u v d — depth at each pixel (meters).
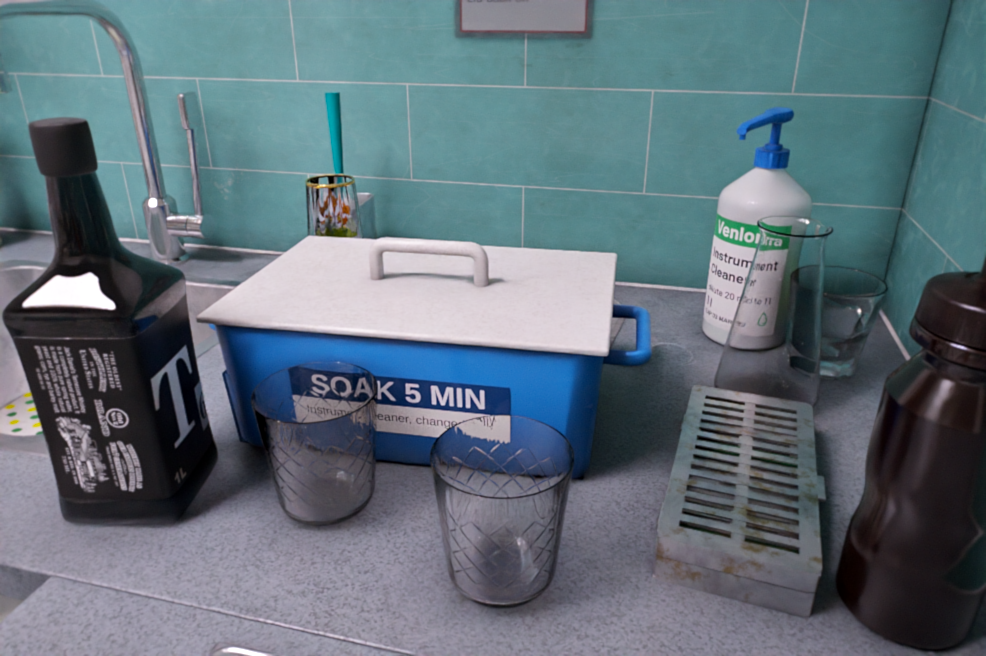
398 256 0.657
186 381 0.512
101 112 1.019
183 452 0.508
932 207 0.711
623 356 0.539
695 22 0.782
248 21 0.910
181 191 1.039
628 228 0.893
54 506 0.522
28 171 1.094
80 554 0.476
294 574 0.459
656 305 0.861
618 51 0.814
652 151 0.849
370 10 0.866
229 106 0.965
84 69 0.998
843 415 0.633
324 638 0.413
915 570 0.387
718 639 0.412
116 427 0.468
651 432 0.609
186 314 0.511
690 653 0.403
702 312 0.842
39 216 1.124
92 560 0.471
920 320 0.362
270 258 1.021
